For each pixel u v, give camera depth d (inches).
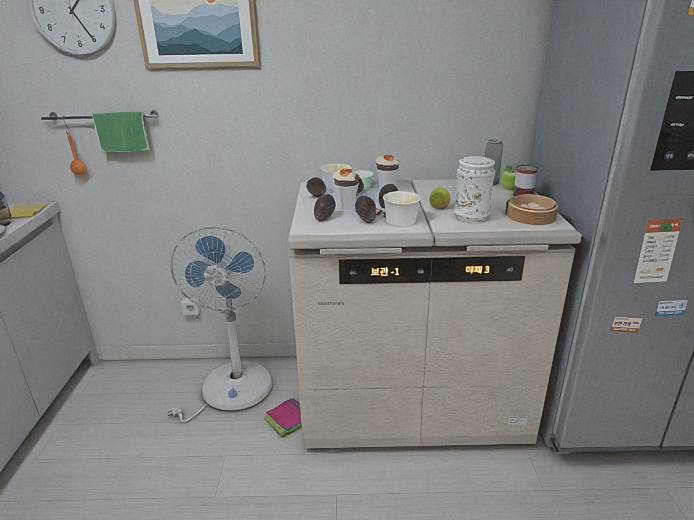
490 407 74.76
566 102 68.72
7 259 74.32
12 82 78.16
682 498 70.61
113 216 88.10
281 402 89.44
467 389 73.20
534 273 64.86
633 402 69.46
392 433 76.86
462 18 74.81
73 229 89.11
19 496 72.83
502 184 76.74
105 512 70.23
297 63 77.35
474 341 69.47
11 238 74.12
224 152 83.31
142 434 83.19
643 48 50.99
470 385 72.88
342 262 63.72
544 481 73.55
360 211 64.89
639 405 69.71
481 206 63.86
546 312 67.50
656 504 69.83
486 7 74.19
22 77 77.85
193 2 72.86
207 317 97.48
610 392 68.64
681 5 47.80
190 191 86.22
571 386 68.94
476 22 75.07
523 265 64.16
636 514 68.51
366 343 69.44
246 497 72.01
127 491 73.27
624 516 68.28
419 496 71.65
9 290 74.63
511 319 67.94
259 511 69.95
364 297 66.19
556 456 77.61
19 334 76.71
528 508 69.63
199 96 79.35
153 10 73.26
